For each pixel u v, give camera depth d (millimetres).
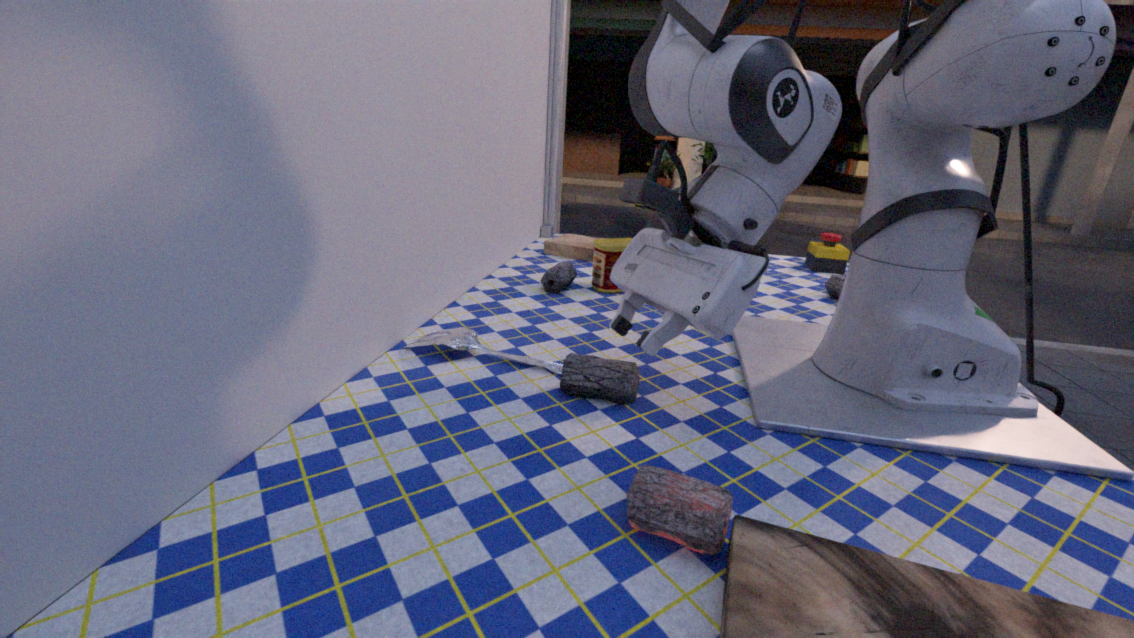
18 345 254
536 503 381
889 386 550
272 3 384
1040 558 361
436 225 703
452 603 298
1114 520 404
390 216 583
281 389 441
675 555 343
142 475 325
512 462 426
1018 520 397
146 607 284
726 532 339
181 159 327
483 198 871
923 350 540
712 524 330
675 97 487
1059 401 593
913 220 519
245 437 407
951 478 443
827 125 509
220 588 298
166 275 326
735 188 498
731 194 498
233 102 360
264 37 380
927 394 550
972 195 500
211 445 375
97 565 304
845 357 585
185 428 352
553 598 305
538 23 1072
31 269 256
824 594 285
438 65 656
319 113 448
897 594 288
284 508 361
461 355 614
